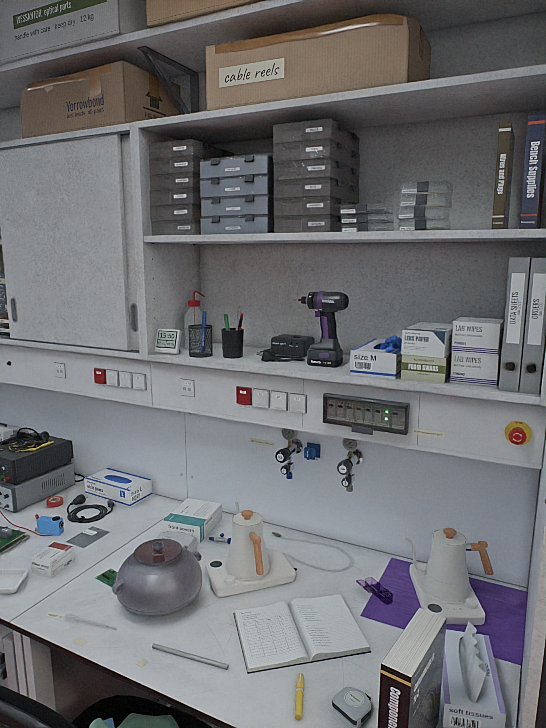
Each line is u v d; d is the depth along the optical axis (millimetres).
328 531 1799
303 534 1829
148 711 1511
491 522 1545
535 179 1204
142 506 2030
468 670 1142
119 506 2029
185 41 1583
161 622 1384
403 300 1648
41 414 2367
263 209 1516
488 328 1316
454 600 1414
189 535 1710
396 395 1425
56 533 1811
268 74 1412
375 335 1708
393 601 1470
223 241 1609
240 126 1598
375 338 1661
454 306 1583
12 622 1379
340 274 1727
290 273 1806
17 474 1970
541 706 833
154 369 1792
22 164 1879
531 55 1408
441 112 1433
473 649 1133
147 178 1673
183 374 1739
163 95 1783
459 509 1582
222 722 1088
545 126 1196
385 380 1396
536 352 1239
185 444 2019
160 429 2063
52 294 1919
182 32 1518
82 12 1624
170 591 1357
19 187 1905
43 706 971
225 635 1338
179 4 1469
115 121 1662
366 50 1296
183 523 1779
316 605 1432
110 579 1564
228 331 1668
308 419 1558
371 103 1353
